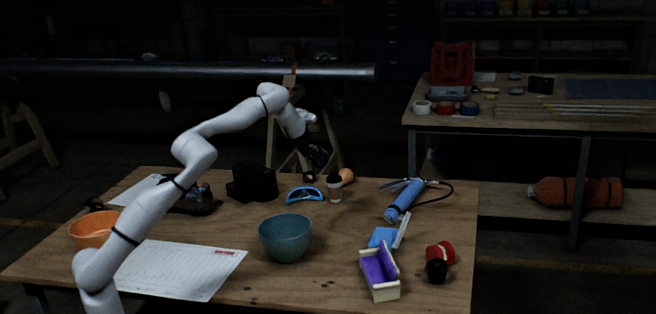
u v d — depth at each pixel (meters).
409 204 2.226
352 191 2.397
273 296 1.787
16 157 4.433
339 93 3.738
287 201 2.312
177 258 2.003
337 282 1.836
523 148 3.684
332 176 2.292
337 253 1.986
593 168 3.623
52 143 5.306
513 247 3.402
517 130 3.084
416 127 3.200
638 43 5.718
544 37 6.264
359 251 1.867
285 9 6.024
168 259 2.001
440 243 1.897
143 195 1.531
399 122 5.355
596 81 3.558
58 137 5.440
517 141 3.744
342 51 6.139
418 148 4.789
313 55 6.394
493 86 3.575
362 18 6.096
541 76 3.713
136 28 7.263
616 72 6.270
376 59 6.268
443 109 3.141
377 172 4.413
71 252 2.076
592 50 6.100
